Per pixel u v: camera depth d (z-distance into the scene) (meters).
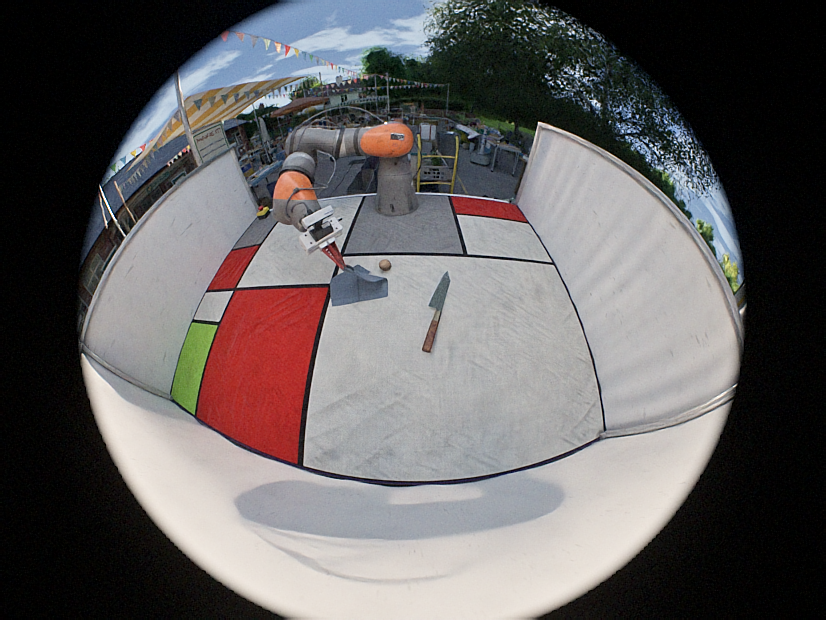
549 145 0.577
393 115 11.177
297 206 0.448
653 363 0.239
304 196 0.451
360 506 0.223
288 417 0.422
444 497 0.269
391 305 0.617
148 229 0.244
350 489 0.291
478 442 0.401
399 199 0.836
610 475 0.135
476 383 0.485
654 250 0.233
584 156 0.402
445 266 0.708
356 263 0.717
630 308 0.344
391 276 0.681
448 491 0.301
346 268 0.549
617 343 0.394
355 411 0.446
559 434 0.384
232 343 0.528
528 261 0.738
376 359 0.523
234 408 0.409
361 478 0.352
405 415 0.444
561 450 0.356
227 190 0.685
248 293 0.650
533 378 0.483
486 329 0.571
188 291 0.549
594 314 0.511
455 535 0.134
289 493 0.205
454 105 10.509
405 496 0.288
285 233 0.858
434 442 0.407
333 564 0.065
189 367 0.452
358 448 0.395
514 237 0.824
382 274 0.686
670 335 0.189
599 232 0.449
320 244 0.512
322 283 0.667
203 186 0.500
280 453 0.363
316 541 0.097
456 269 0.700
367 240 0.791
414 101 10.295
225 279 0.702
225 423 0.375
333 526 0.141
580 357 0.505
